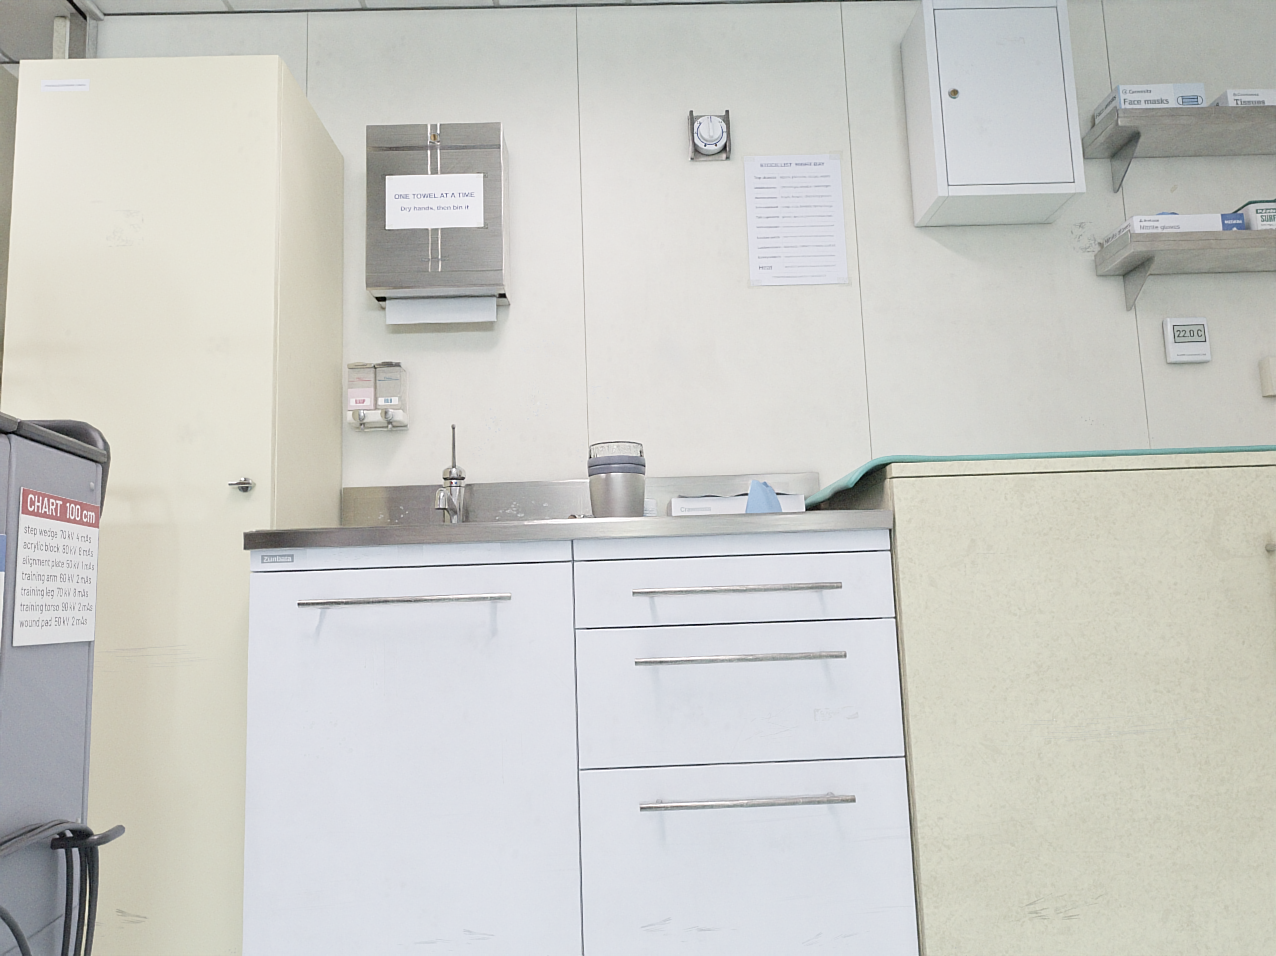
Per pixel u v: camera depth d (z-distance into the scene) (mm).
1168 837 1401
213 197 1633
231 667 1528
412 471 1978
